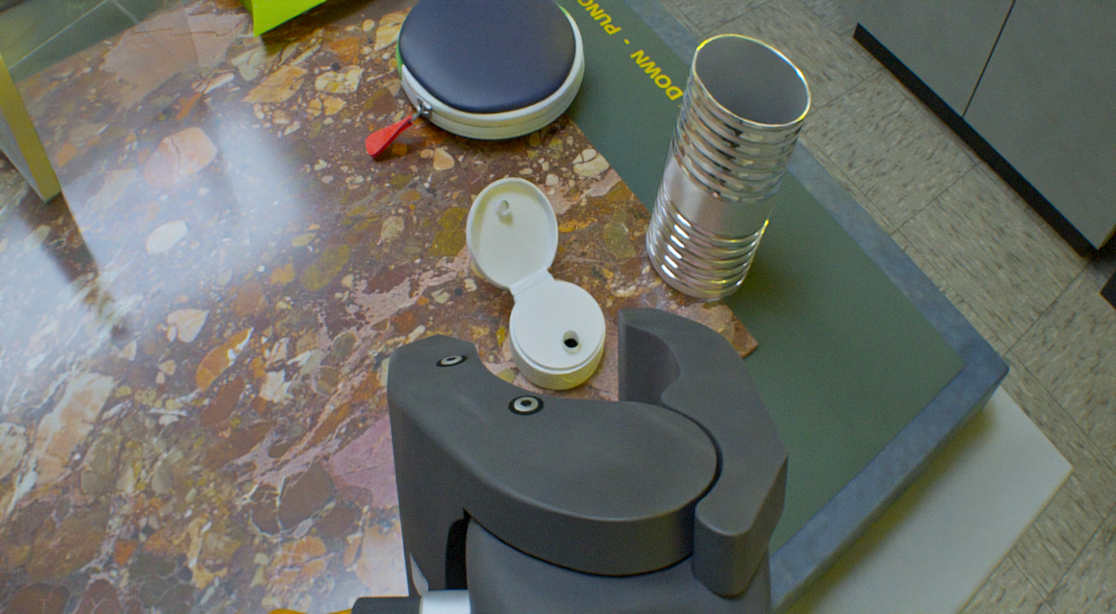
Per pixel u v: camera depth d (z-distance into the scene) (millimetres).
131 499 315
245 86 437
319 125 425
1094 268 1683
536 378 350
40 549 301
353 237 389
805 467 345
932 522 370
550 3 449
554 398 196
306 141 419
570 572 161
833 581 354
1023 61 1586
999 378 375
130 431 330
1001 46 1616
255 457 328
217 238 384
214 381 345
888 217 1713
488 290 378
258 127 422
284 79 442
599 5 494
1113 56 1421
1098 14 1416
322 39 460
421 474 196
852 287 396
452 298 375
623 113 447
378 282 376
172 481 320
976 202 1756
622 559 158
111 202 391
